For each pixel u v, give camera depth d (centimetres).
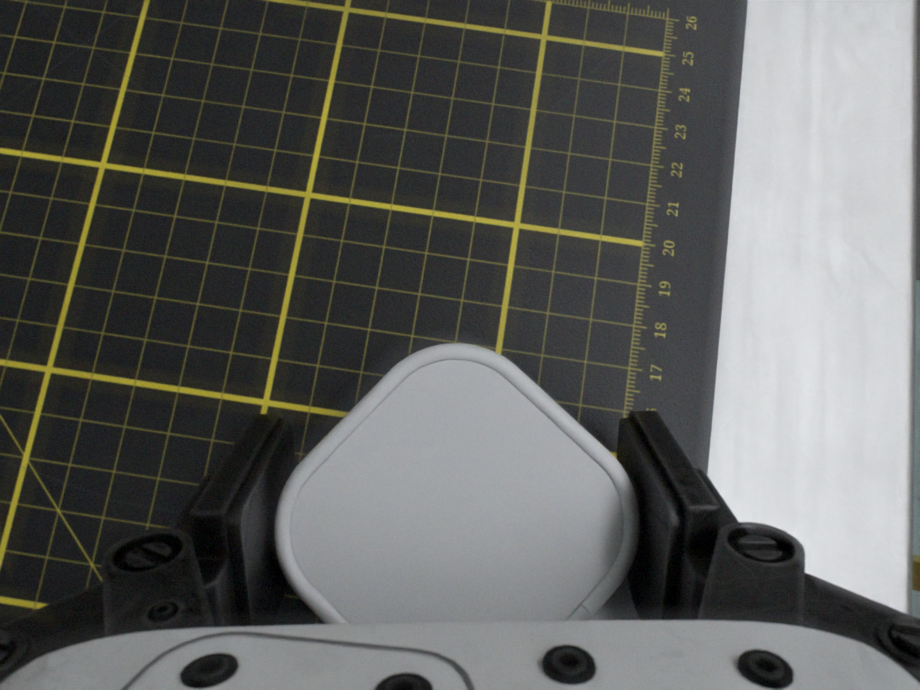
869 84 18.3
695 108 17.8
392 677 6.9
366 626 7.8
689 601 10.9
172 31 18.0
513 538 12.8
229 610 11.1
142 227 17.0
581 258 17.0
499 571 12.6
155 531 10.8
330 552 12.7
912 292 17.3
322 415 16.2
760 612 9.1
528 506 12.9
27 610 15.4
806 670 7.1
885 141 18.0
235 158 17.4
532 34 18.1
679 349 16.6
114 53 17.9
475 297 16.8
